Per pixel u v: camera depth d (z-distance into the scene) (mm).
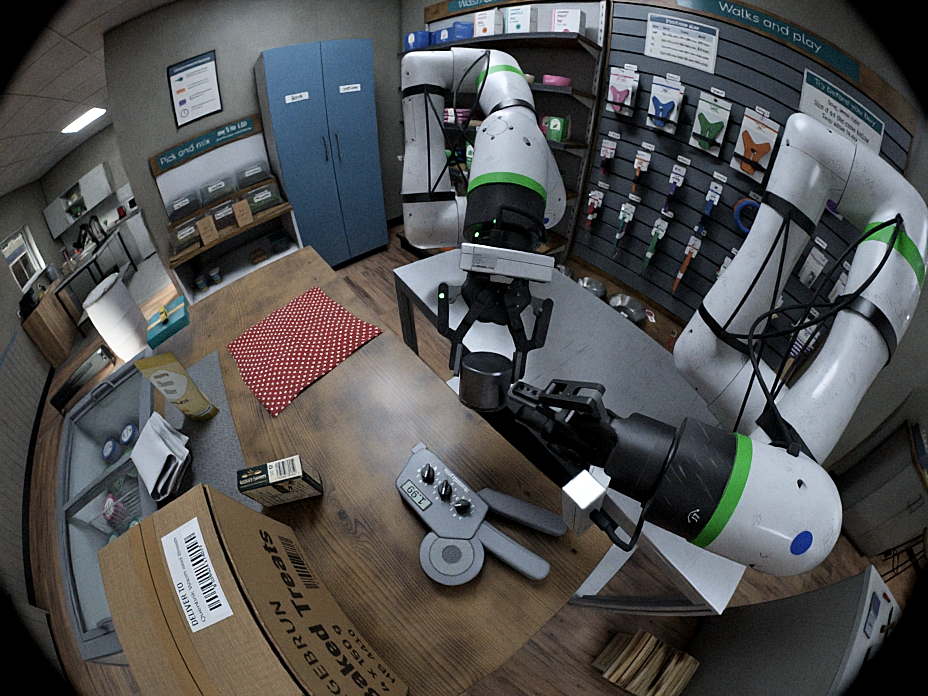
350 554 339
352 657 188
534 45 1074
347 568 323
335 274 818
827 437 131
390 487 417
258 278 820
